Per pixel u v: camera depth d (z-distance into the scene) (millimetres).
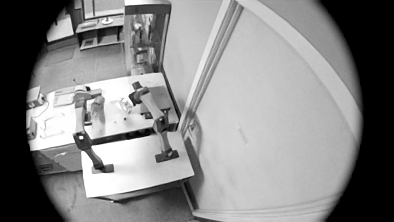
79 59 2698
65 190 1454
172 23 1221
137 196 1760
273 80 543
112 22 2779
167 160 1244
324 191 372
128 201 1689
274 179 608
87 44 2861
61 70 2424
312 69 333
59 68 2434
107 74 2673
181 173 1217
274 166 603
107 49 3050
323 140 384
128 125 1309
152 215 1675
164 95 1528
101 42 3015
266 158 644
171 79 1512
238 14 601
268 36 508
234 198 944
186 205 1857
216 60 834
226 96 848
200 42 869
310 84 403
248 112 710
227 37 710
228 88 817
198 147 1356
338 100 276
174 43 1261
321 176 390
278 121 557
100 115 1200
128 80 1574
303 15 308
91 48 2953
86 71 2582
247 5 471
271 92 564
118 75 2726
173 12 1156
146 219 1624
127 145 1222
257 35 555
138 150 1226
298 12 319
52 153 1045
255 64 608
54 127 1065
